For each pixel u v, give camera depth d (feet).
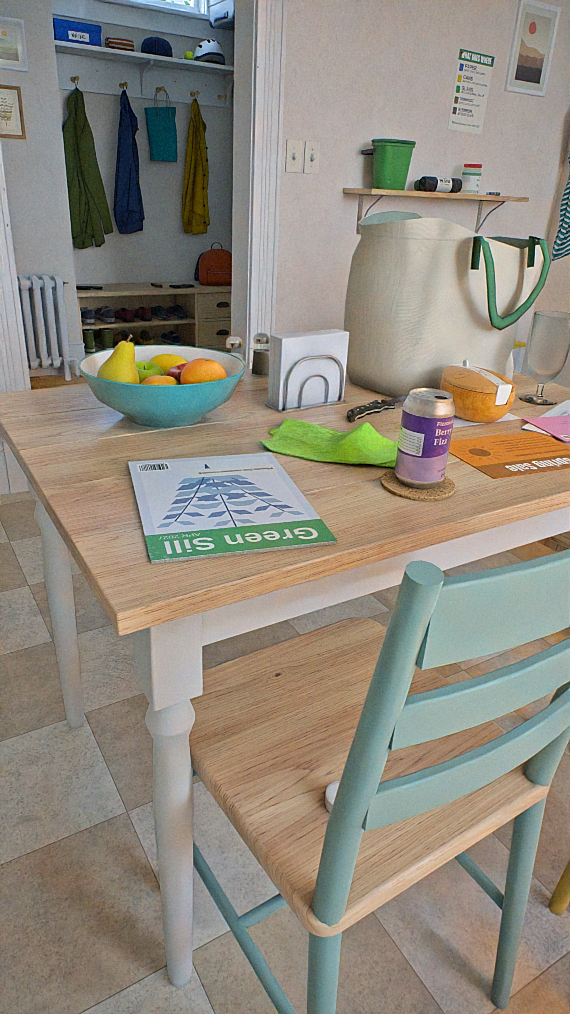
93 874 3.788
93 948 3.424
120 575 2.135
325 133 8.574
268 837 2.401
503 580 1.487
